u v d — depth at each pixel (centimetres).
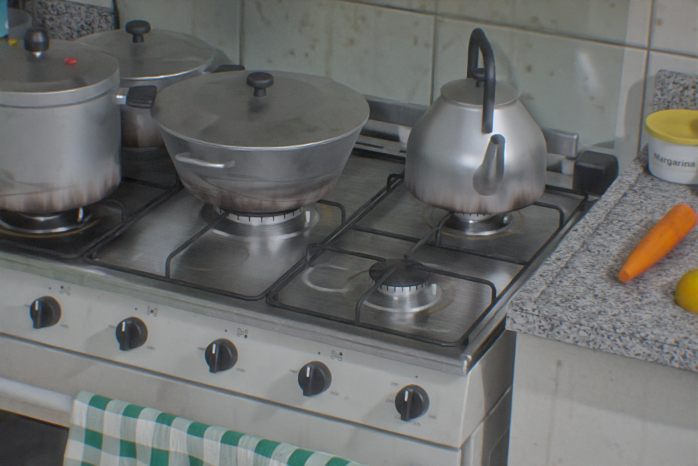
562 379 208.5
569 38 251.5
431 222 241.7
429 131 234.8
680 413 203.8
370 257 222.8
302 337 214.5
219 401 222.4
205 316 220.7
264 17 264.2
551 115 256.8
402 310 218.4
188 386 223.6
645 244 213.1
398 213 244.0
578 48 251.5
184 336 222.2
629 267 209.4
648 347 198.5
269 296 218.1
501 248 235.0
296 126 228.3
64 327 228.7
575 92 248.2
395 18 261.4
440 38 259.6
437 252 233.4
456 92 234.4
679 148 234.7
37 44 230.7
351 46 266.0
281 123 228.4
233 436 216.6
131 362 225.6
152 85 237.0
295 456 213.4
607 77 251.3
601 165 247.6
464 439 211.2
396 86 265.3
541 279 209.6
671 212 220.1
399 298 220.3
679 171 236.1
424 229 239.6
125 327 222.1
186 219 240.7
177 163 233.3
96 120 229.8
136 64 249.0
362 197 248.5
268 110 231.4
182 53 253.0
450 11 257.5
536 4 251.8
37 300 226.6
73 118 227.3
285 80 241.6
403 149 262.4
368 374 213.2
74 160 229.5
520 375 210.6
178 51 253.1
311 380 213.4
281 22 269.3
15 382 228.9
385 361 212.2
